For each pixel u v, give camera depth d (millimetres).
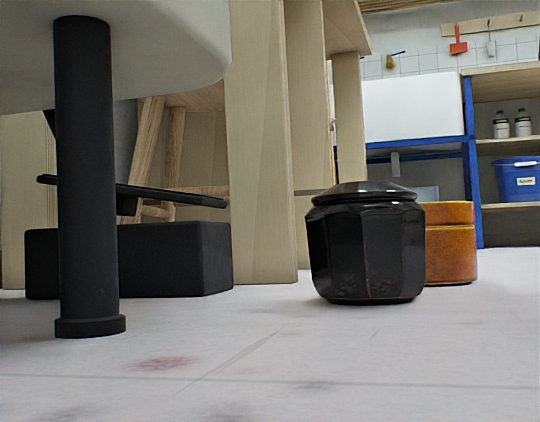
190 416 196
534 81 2700
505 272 887
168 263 670
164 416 197
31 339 388
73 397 228
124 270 685
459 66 3122
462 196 3099
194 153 1348
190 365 281
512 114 3053
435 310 457
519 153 3034
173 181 1192
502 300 508
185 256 665
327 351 303
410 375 242
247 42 857
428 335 340
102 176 401
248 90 852
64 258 394
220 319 454
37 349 346
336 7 1533
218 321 442
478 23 3109
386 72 3225
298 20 1297
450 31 3146
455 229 671
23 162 951
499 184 2708
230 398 217
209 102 1150
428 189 2712
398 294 499
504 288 621
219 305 562
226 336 367
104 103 408
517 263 1150
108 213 403
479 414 186
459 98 2572
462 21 3132
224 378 251
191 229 665
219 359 293
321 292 529
